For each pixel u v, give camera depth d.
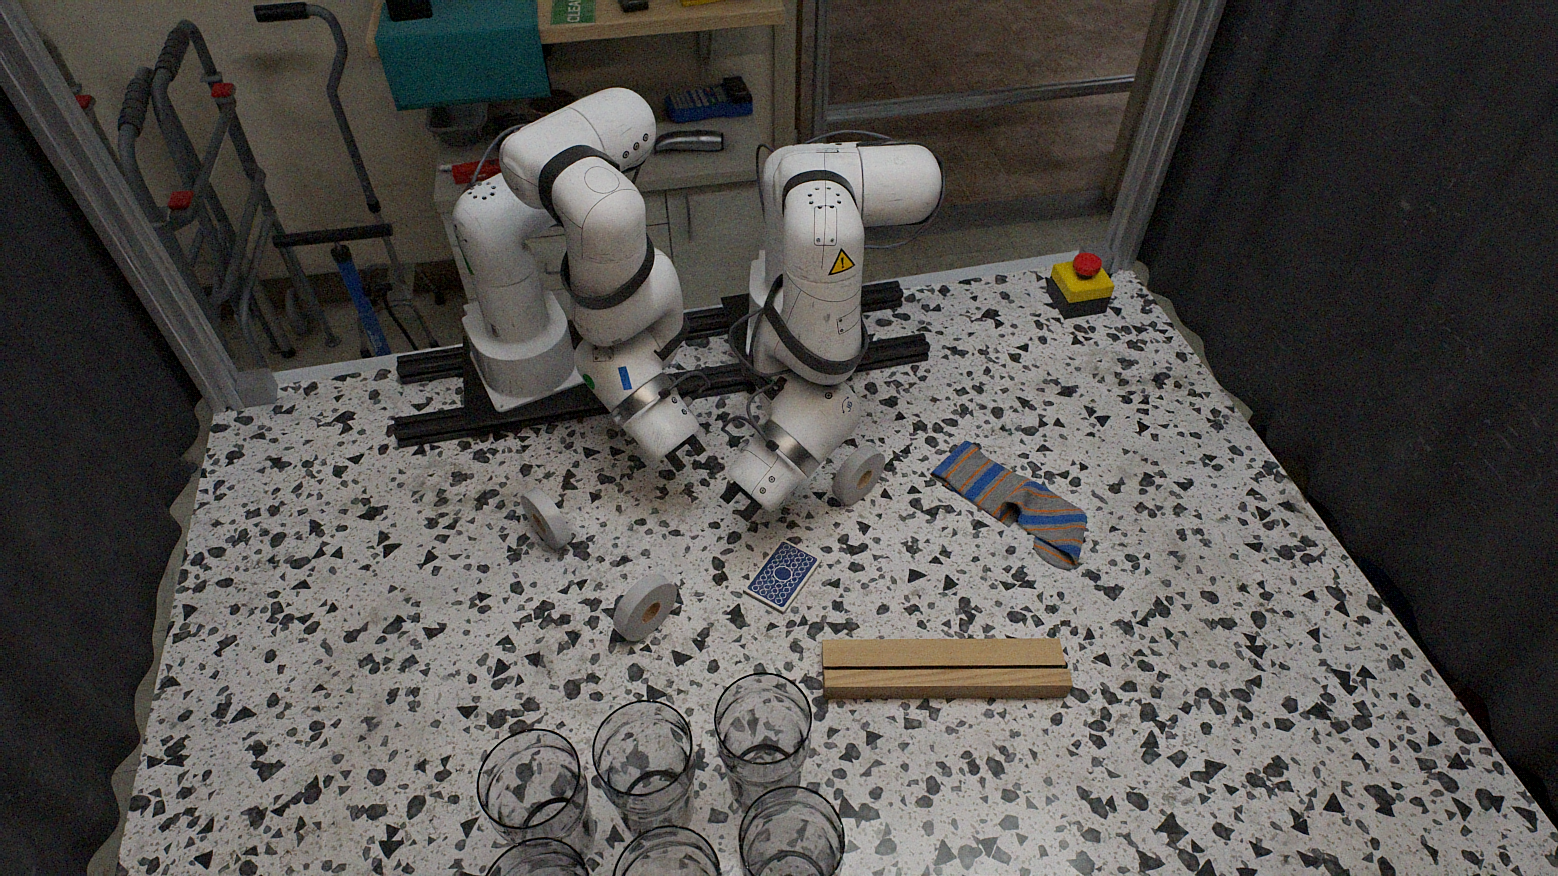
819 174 0.916
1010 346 1.381
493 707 1.010
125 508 1.060
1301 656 1.051
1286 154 1.155
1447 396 0.977
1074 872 0.901
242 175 2.344
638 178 2.111
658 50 2.302
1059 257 1.523
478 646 1.058
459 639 1.063
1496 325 0.910
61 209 1.037
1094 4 3.906
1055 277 1.422
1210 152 1.279
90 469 1.006
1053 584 1.112
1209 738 0.988
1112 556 1.139
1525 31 0.835
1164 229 1.431
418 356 1.321
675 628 1.073
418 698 1.017
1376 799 0.947
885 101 2.964
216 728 0.994
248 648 1.056
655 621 1.062
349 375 1.339
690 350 1.374
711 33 2.109
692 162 2.154
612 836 0.922
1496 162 0.897
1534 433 0.907
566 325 1.244
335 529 1.163
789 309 0.949
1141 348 1.379
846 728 0.995
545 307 1.219
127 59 2.099
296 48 2.147
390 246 2.376
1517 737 0.957
